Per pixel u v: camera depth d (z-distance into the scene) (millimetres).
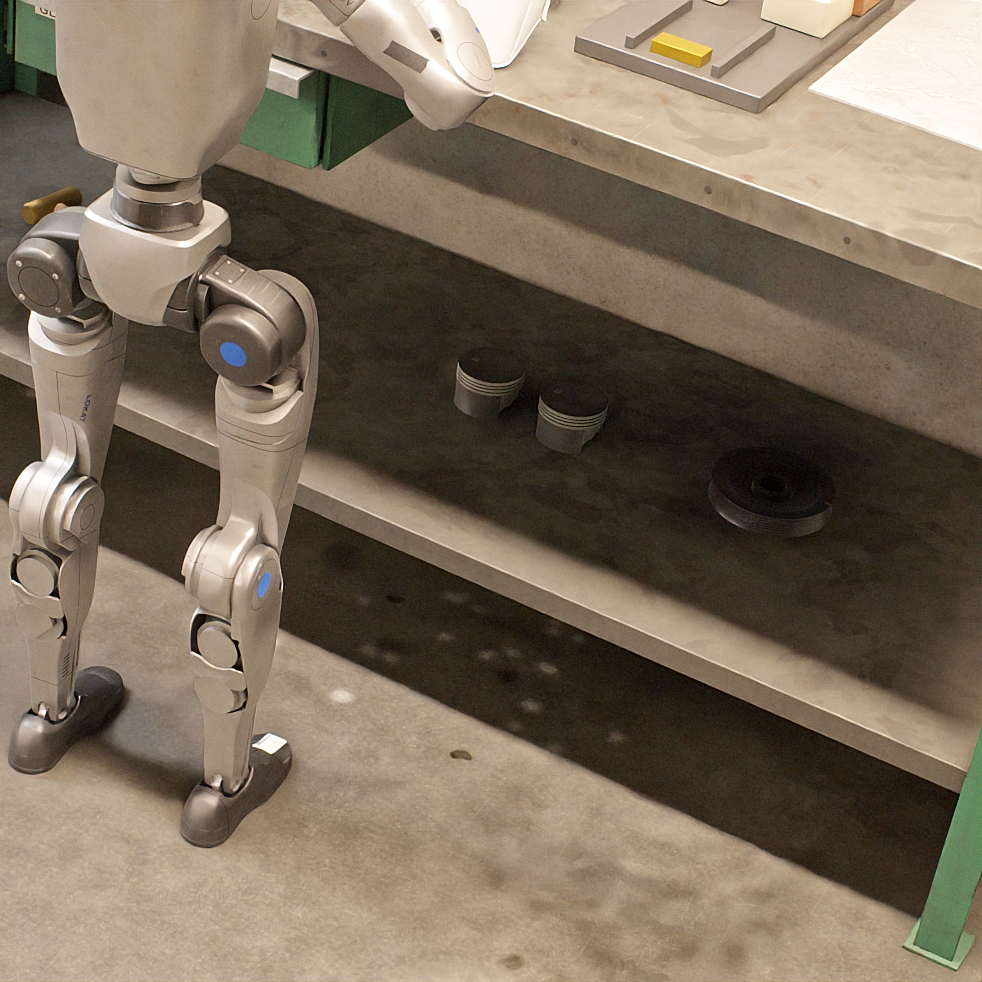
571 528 2914
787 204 2364
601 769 2967
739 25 2649
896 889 2845
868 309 3201
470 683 3076
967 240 2331
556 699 3070
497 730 3006
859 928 2784
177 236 2389
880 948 2760
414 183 3484
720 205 2404
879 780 3008
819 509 2920
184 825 2771
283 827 2816
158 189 2376
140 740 2912
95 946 2622
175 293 2408
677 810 2920
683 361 3266
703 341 3357
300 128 2641
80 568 2734
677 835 2883
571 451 3047
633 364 3244
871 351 3228
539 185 3377
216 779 2782
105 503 3304
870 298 3192
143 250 2390
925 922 2738
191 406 3038
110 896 2688
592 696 3083
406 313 3286
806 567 2903
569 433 3031
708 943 2737
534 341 3263
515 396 3125
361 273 3361
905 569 2923
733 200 2393
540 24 2636
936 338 3169
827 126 2507
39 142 3578
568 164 3337
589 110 2469
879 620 2831
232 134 2358
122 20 2249
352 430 3035
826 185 2392
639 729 3039
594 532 2913
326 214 3491
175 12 2219
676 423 3135
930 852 2906
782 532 2910
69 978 2578
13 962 2587
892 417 3258
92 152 2358
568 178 3347
